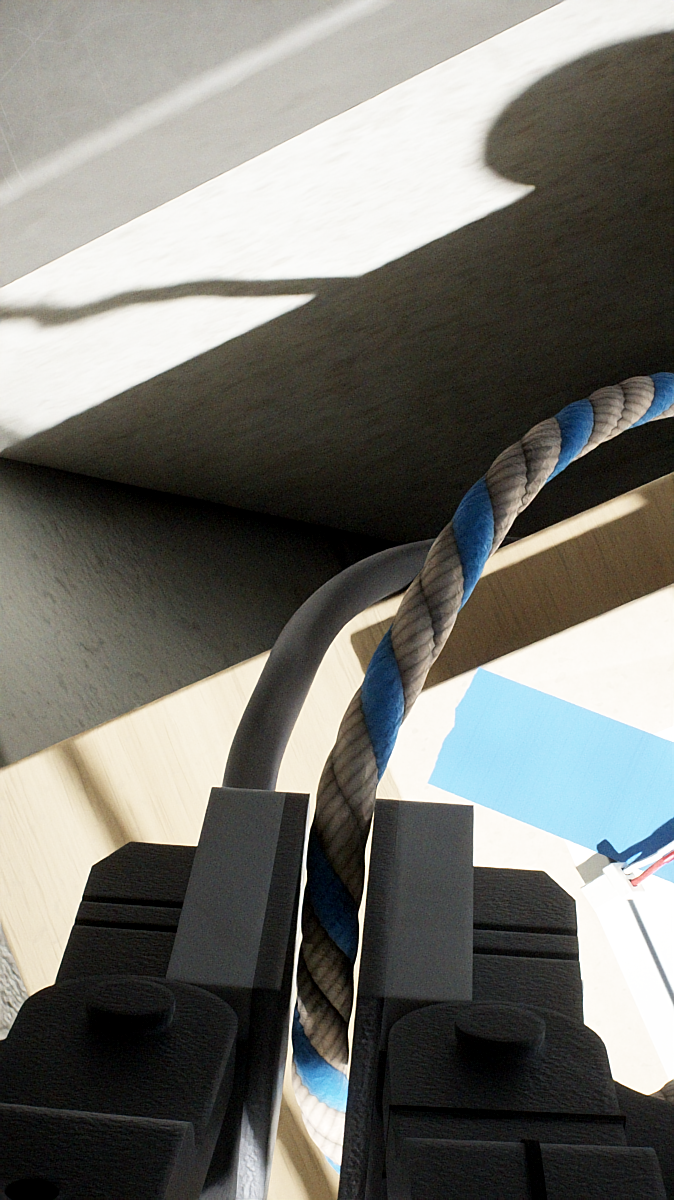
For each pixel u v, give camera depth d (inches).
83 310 24.93
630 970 20.00
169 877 8.11
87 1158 5.81
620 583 21.11
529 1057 6.77
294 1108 21.79
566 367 30.16
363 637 21.96
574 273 27.63
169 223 23.75
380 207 24.75
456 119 23.49
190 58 21.30
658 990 19.89
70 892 22.83
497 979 7.61
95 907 7.89
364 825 8.24
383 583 21.60
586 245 27.03
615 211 26.44
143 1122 5.98
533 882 8.24
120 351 26.07
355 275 26.04
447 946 7.43
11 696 26.20
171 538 30.21
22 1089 6.47
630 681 20.24
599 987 20.10
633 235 27.15
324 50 21.18
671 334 30.16
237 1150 7.13
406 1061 6.72
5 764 25.69
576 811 20.29
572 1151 5.97
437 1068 6.70
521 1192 5.79
